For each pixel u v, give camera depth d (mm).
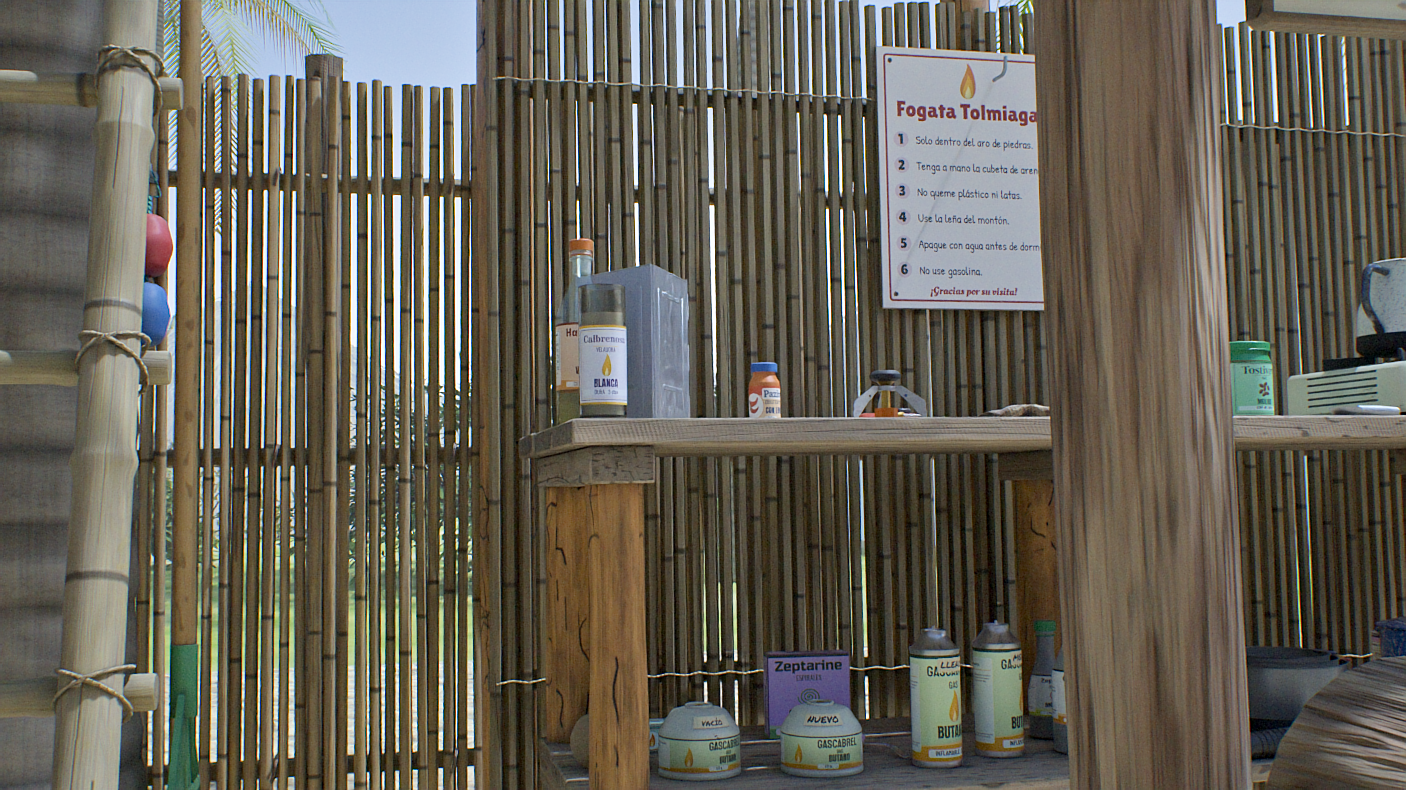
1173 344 443
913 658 1872
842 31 2427
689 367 2322
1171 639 435
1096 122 454
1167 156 448
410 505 2511
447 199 2565
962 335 2432
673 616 2282
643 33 2345
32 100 1367
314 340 2499
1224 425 452
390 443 2513
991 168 2447
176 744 1679
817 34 2415
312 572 2465
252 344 2475
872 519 2371
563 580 2089
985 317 2449
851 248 2399
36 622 1607
